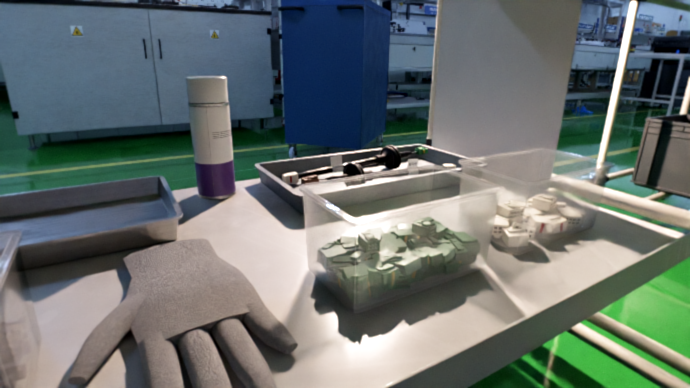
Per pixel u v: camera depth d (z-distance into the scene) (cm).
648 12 1426.6
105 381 29.0
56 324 35.0
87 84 276.4
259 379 28.1
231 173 67.5
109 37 275.0
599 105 637.9
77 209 60.7
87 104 279.9
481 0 80.5
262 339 32.8
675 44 608.0
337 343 33.8
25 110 262.0
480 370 31.0
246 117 343.2
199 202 65.5
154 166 236.2
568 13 65.9
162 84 301.6
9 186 196.3
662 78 633.0
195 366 28.9
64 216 58.0
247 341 31.6
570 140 339.6
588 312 38.9
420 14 1254.7
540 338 34.9
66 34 261.6
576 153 291.1
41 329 34.3
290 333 34.9
